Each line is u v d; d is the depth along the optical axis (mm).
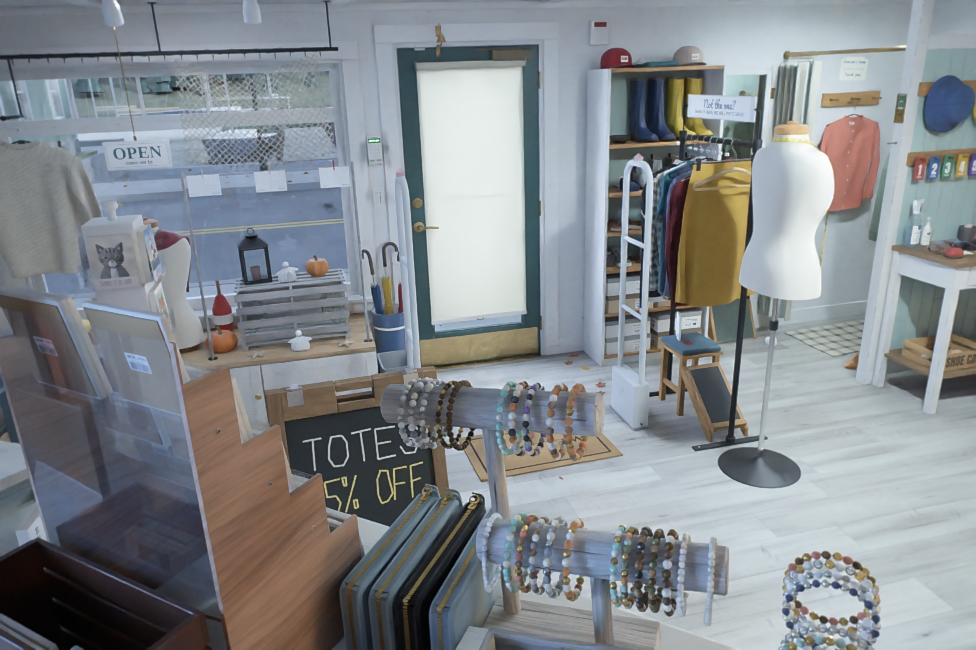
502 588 788
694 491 3284
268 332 4116
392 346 4351
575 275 4814
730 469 3431
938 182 3982
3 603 714
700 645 743
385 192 4326
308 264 4046
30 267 3734
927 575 2697
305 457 2333
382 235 4403
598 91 4256
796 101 4571
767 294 3044
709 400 3787
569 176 4584
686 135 3742
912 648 2365
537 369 4699
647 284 3609
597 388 4386
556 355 4921
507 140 4401
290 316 3932
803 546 2883
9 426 3139
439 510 851
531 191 4554
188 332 3895
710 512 3125
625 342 4717
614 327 4668
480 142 4364
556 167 4525
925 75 3748
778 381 4397
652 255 3808
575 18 4282
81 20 3668
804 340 5013
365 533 979
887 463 3458
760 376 4476
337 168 3681
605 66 4228
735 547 2892
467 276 4610
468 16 4128
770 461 3470
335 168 3679
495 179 4458
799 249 2958
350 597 728
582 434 681
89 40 3704
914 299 4202
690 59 4288
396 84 4146
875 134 4980
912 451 3557
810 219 2914
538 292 4787
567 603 832
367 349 3925
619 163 4615
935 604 2552
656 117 4452
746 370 4572
